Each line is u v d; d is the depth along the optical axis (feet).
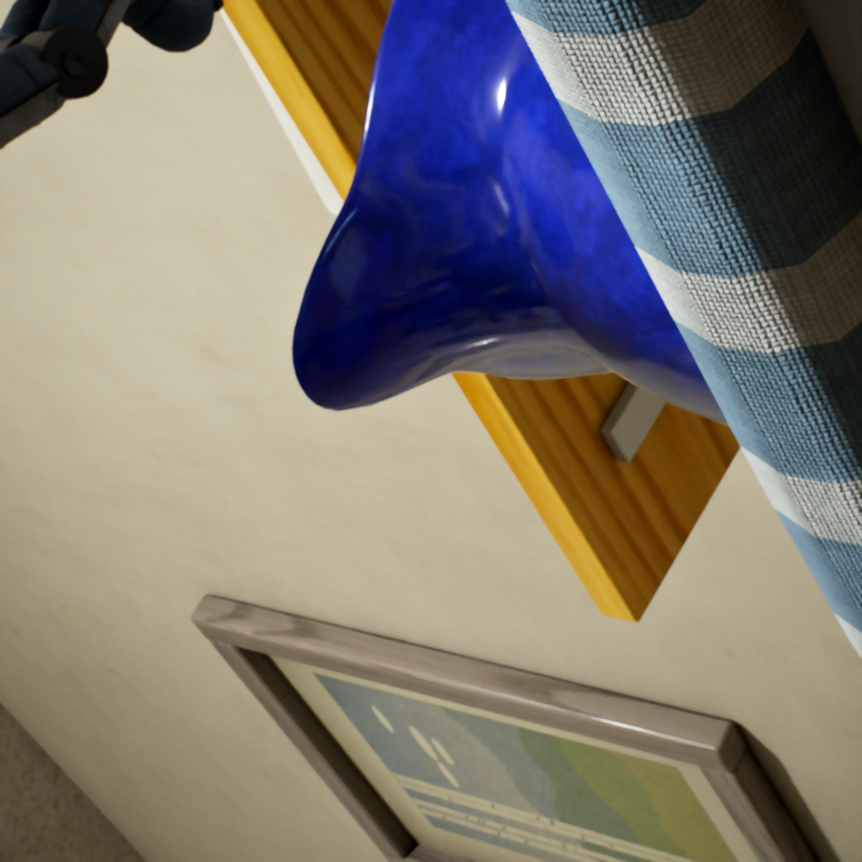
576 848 5.175
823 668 4.014
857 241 0.751
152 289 4.188
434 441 4.092
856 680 3.987
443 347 1.317
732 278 0.753
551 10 0.694
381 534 4.494
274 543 4.785
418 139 1.294
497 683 4.633
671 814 4.764
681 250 0.755
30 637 6.040
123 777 6.578
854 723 4.112
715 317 0.774
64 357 4.602
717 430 3.135
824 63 0.721
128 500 5.000
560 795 4.985
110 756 6.486
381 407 4.094
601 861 5.159
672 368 1.248
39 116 1.778
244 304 4.056
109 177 3.950
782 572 3.832
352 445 4.264
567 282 1.256
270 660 5.233
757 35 0.696
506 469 4.038
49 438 4.957
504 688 4.616
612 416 2.942
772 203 0.727
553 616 4.390
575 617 4.346
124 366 4.495
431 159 1.292
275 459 4.474
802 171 0.727
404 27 1.297
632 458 2.999
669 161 0.722
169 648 5.578
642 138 0.720
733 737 4.334
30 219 4.218
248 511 4.727
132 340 4.389
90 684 6.088
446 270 1.291
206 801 6.360
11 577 5.757
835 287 0.755
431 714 5.000
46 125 3.922
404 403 4.040
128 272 4.184
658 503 3.055
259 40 2.460
